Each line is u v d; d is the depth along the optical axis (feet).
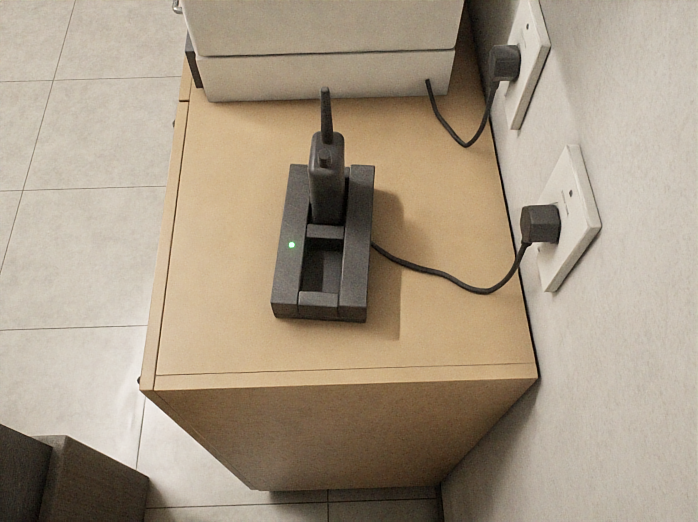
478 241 2.244
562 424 1.831
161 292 2.172
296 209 2.164
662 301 1.240
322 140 1.939
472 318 2.094
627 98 1.360
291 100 2.592
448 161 2.425
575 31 1.640
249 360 2.028
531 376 1.992
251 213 2.313
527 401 2.173
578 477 1.718
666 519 1.251
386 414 2.372
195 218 2.305
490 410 2.367
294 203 2.177
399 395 2.129
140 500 4.305
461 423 2.555
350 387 2.020
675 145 1.174
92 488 3.499
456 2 2.176
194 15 2.190
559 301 1.824
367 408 2.278
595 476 1.601
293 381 1.991
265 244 2.246
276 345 2.053
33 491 2.963
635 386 1.366
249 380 1.995
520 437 2.274
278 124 2.528
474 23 2.801
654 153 1.252
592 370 1.598
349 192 2.178
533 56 1.874
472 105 2.569
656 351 1.269
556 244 1.727
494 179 2.380
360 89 2.548
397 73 2.474
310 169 1.903
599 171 1.517
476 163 2.419
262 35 2.280
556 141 1.807
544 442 2.002
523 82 1.981
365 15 2.214
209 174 2.405
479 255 2.215
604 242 1.502
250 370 2.011
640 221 1.319
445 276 2.157
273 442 2.783
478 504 3.040
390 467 3.524
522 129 2.132
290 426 2.504
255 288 2.158
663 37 1.205
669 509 1.238
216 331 2.080
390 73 2.473
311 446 2.894
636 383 1.360
